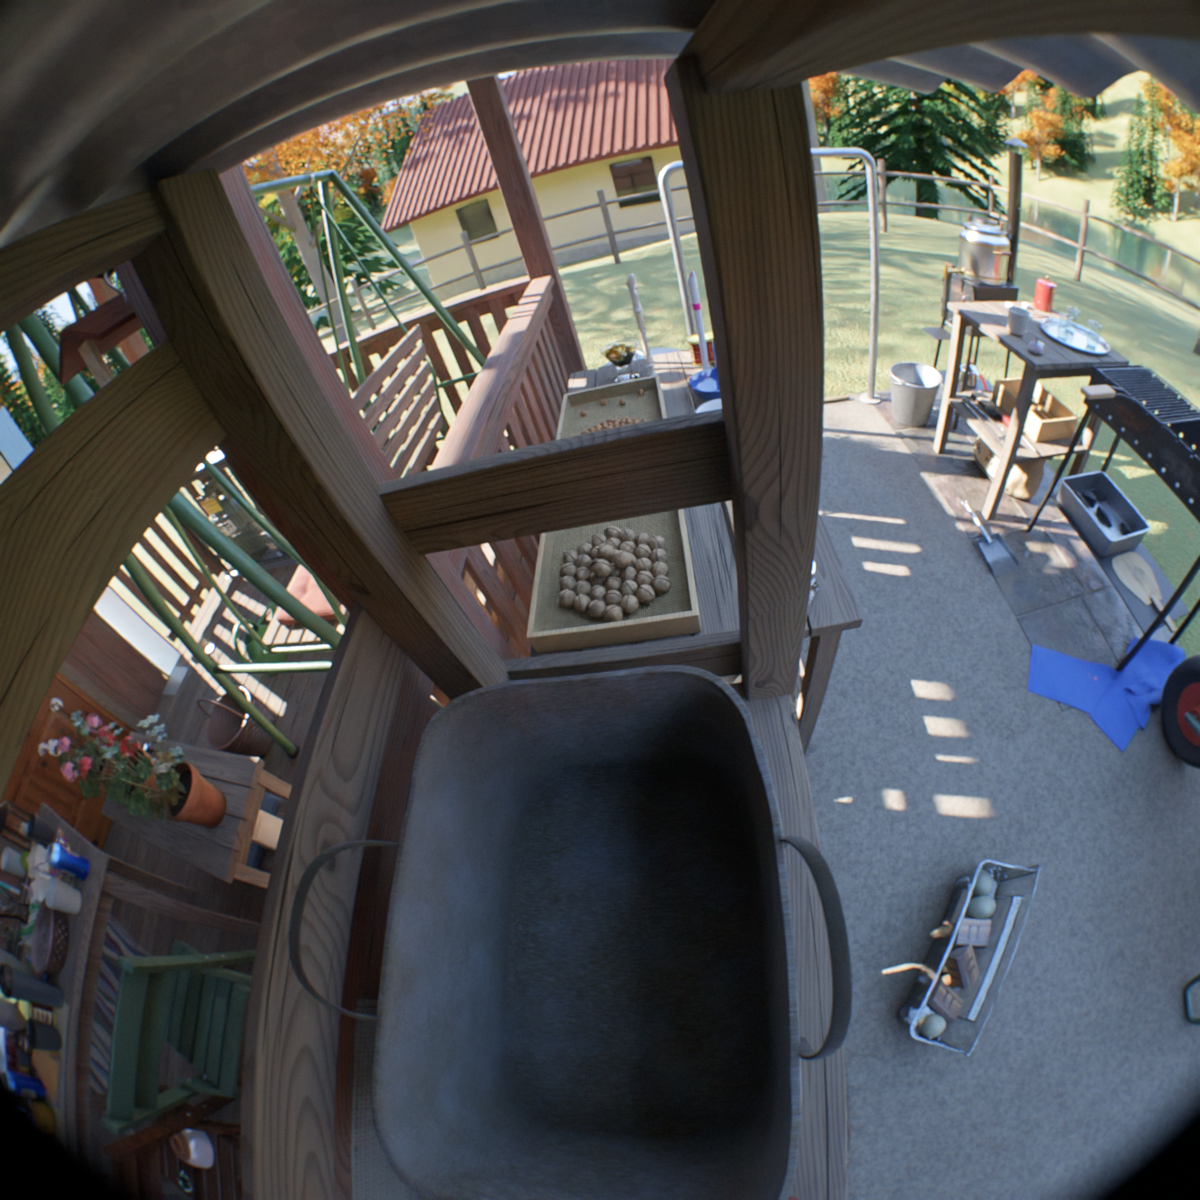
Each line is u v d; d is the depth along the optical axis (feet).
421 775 1.156
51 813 2.056
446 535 1.391
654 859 1.431
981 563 4.767
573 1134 0.686
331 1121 0.452
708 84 0.475
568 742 1.584
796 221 0.655
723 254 0.706
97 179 0.321
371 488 1.245
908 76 0.590
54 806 3.356
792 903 1.216
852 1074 1.777
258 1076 0.396
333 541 1.178
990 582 4.554
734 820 1.468
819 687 2.975
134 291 0.872
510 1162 0.498
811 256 0.696
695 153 0.592
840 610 2.345
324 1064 0.568
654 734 1.517
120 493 0.617
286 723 5.467
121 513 0.617
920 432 6.677
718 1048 0.895
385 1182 0.456
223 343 0.760
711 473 1.236
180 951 1.994
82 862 1.631
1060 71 0.252
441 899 1.055
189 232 0.594
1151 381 2.702
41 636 0.408
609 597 2.632
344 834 1.044
